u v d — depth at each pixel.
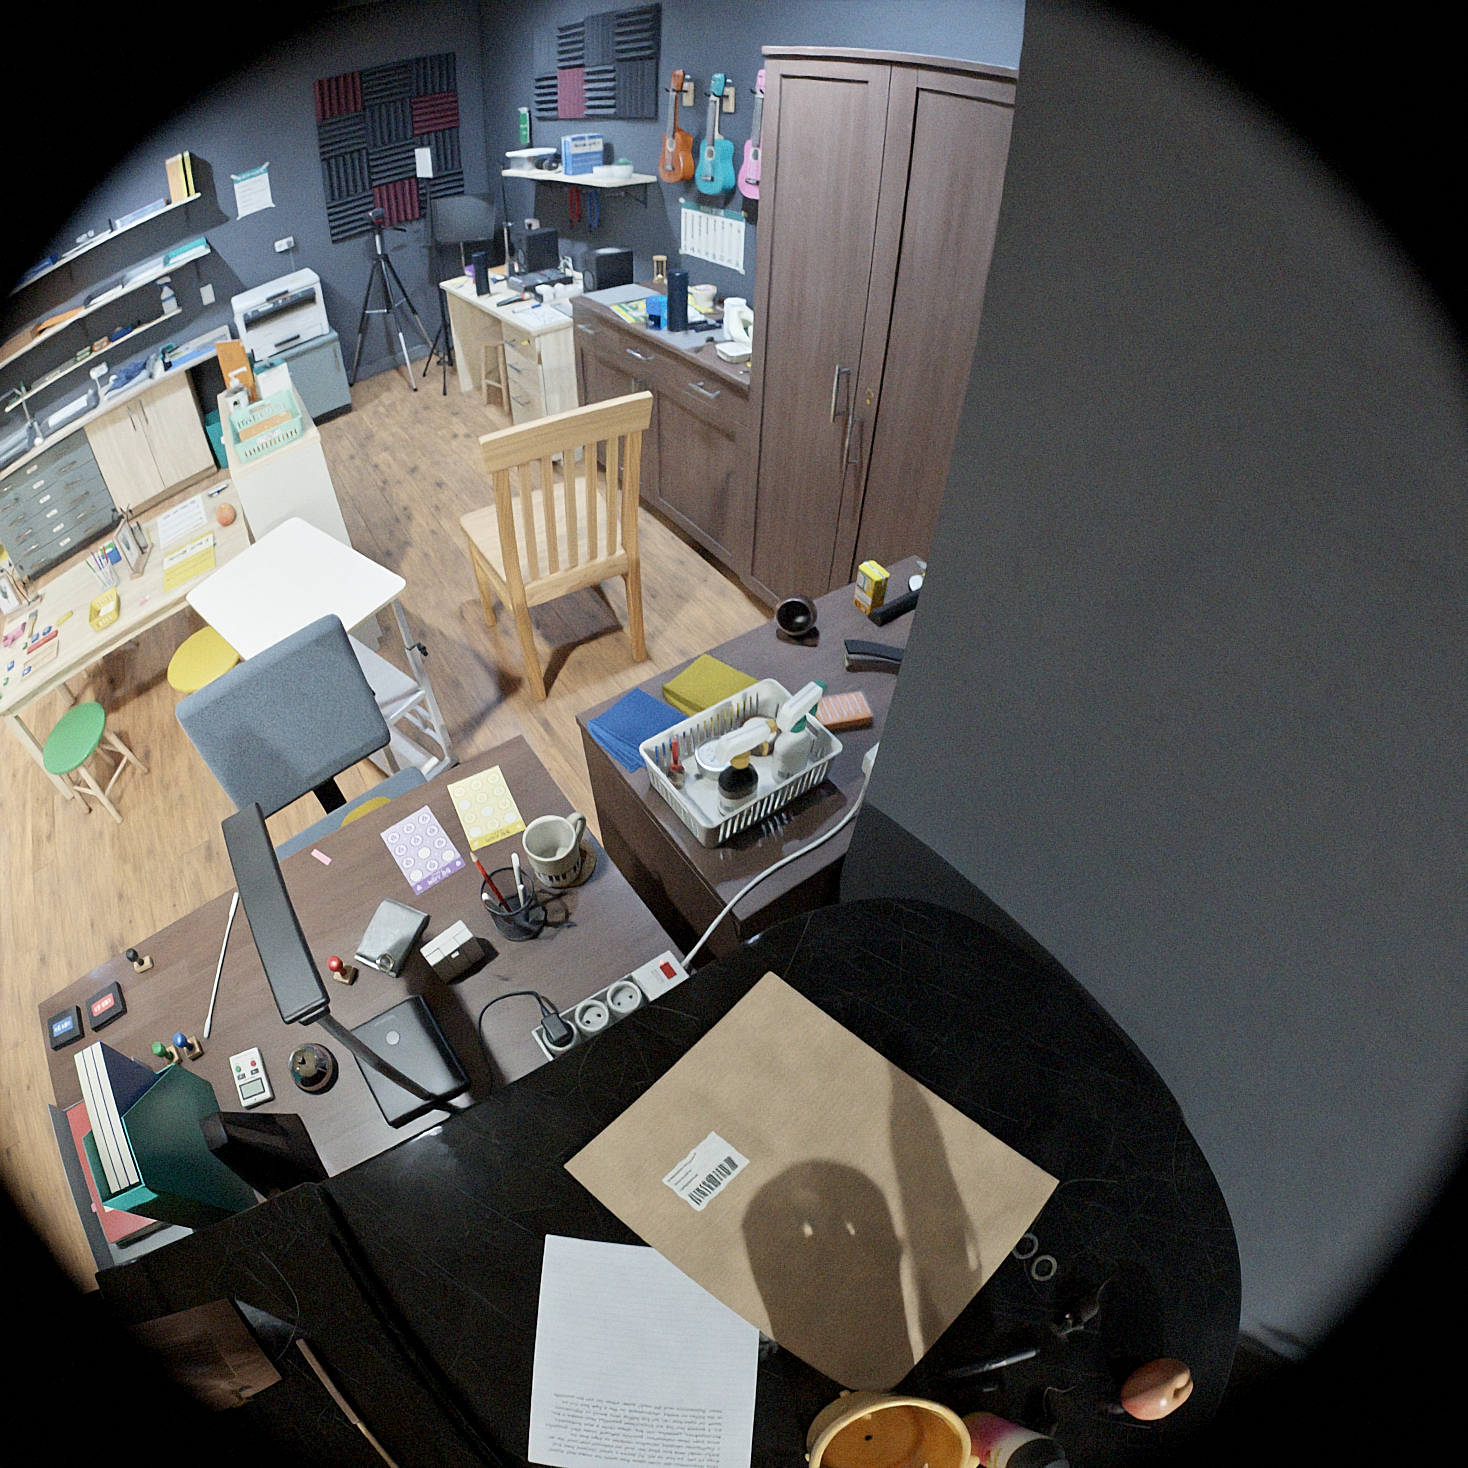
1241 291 0.343
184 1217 0.650
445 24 2.590
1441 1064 0.392
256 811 0.779
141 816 2.061
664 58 2.035
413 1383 0.476
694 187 2.407
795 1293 0.596
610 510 2.034
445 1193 0.646
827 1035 0.779
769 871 1.206
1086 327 0.467
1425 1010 0.407
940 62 0.971
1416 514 0.311
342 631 1.356
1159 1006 0.730
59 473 2.721
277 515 1.967
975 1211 0.646
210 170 2.479
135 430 2.914
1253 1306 0.703
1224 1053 0.658
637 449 1.889
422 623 2.658
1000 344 0.543
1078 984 0.846
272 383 2.041
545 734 2.342
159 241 2.589
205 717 1.217
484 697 2.433
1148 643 0.570
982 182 1.129
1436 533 0.302
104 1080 0.644
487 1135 0.693
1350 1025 0.491
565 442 1.743
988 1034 0.780
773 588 2.559
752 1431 0.495
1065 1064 0.752
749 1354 0.554
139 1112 0.647
